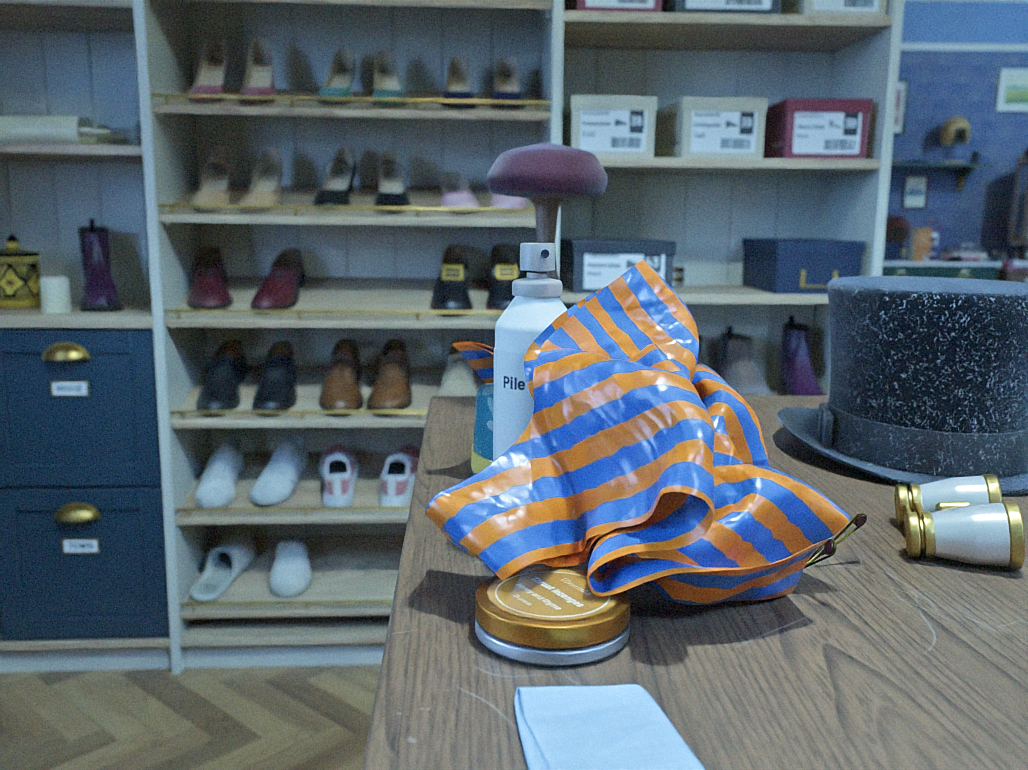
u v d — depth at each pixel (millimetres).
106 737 2013
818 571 537
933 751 357
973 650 441
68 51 2350
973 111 7183
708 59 2432
